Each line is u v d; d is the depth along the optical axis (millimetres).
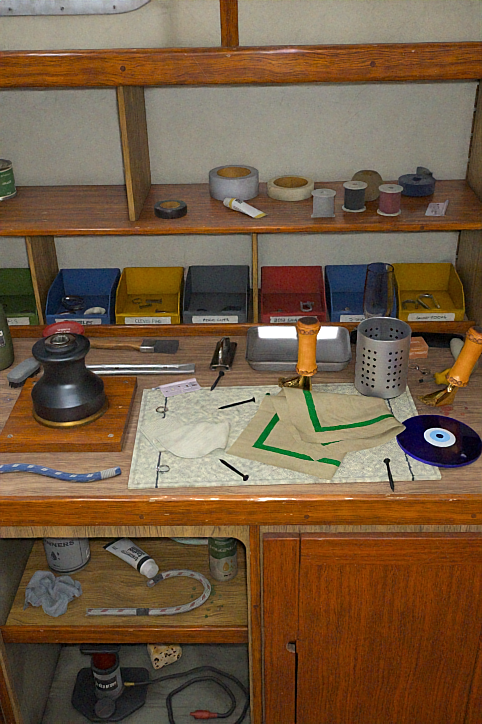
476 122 1745
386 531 1320
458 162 1812
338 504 1267
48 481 1344
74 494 1313
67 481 1343
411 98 1743
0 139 1805
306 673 1486
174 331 1766
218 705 1823
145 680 1866
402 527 1315
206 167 1829
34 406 1453
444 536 1307
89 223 1604
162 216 1648
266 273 1920
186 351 1716
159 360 1685
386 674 1483
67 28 1352
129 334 1772
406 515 1276
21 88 1748
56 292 1880
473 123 1937
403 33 1348
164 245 1928
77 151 1816
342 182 1830
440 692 1506
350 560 1332
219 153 1812
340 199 1730
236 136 1792
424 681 1491
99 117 1776
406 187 1726
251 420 1475
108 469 1348
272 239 1915
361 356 1504
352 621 1414
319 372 1629
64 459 1396
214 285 1947
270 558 1333
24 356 1712
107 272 1925
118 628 1508
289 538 1312
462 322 1744
